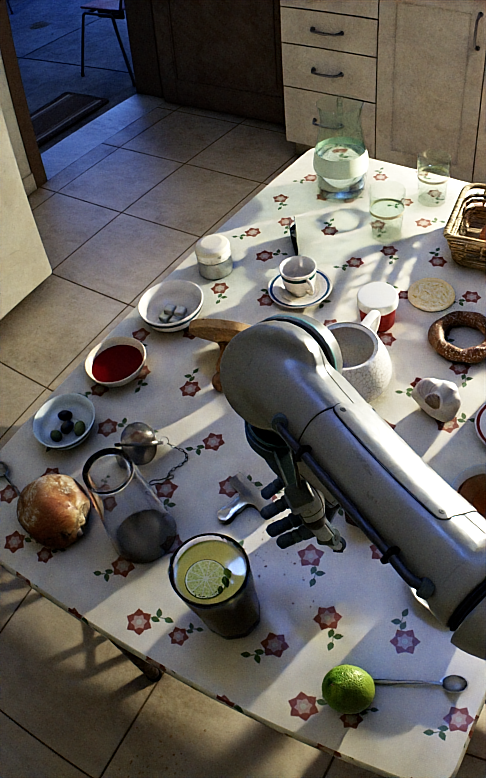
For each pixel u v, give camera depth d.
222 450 0.868
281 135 3.031
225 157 2.847
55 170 2.682
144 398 0.915
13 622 1.252
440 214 1.332
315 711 0.628
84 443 0.840
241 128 3.059
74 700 1.154
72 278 2.164
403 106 2.509
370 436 0.425
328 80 2.533
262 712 0.618
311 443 0.428
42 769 1.013
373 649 0.692
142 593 0.697
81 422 0.842
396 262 1.206
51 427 0.839
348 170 1.276
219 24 2.831
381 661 0.683
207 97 3.125
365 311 1.034
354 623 0.713
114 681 1.212
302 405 0.436
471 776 1.182
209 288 1.105
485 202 1.308
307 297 1.108
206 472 0.839
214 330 0.919
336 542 0.606
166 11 2.862
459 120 2.481
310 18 2.377
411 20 2.269
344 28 2.365
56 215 2.433
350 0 2.283
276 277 1.124
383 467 0.408
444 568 0.366
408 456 0.430
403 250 1.234
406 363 1.026
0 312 1.875
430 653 0.697
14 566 0.683
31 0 4.771
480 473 0.868
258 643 0.678
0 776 0.968
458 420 0.955
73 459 0.818
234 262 1.163
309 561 0.765
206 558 0.633
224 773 1.112
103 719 1.140
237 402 0.469
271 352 0.457
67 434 0.839
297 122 2.710
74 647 1.248
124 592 0.693
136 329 1.015
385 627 0.714
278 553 0.767
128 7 2.960
